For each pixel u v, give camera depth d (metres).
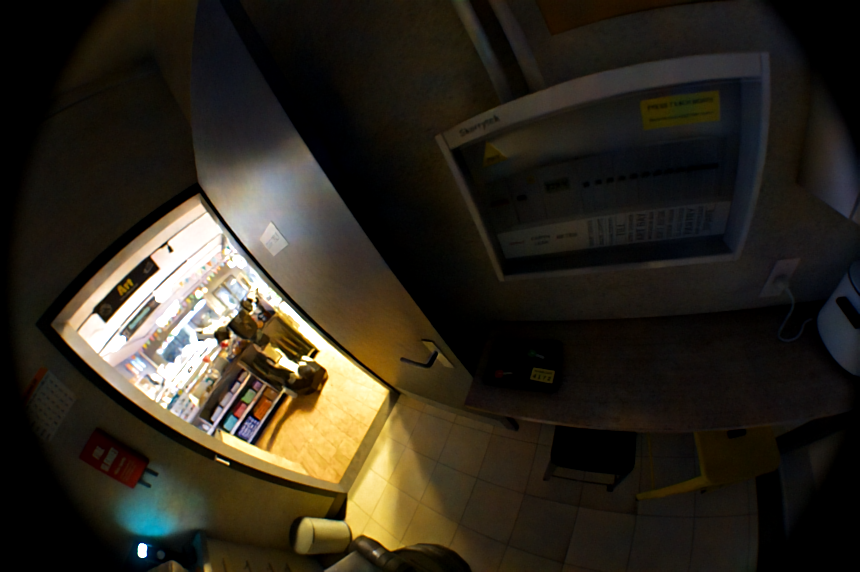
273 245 0.653
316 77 0.341
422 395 1.356
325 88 0.358
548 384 0.465
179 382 3.257
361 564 0.377
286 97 0.245
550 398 0.439
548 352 0.530
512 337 0.629
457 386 0.837
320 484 1.072
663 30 0.105
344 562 0.372
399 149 0.422
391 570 0.366
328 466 1.409
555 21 0.163
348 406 1.891
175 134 0.542
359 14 0.226
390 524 0.913
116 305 1.025
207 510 0.455
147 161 0.454
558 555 0.508
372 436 1.524
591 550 0.460
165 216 0.574
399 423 1.536
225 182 0.513
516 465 0.974
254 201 0.502
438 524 0.847
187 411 1.406
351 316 0.771
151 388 3.540
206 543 0.325
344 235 0.419
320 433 1.738
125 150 0.348
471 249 0.546
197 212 2.325
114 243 0.371
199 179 0.626
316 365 2.404
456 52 0.250
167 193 0.566
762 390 0.150
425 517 0.903
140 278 1.306
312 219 0.430
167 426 0.468
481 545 0.683
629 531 0.440
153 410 0.452
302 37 0.270
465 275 0.621
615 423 0.321
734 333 0.257
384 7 0.211
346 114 0.395
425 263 0.653
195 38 0.151
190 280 5.137
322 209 0.389
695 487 0.251
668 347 0.354
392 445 1.399
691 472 0.456
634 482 0.598
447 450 1.221
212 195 0.664
